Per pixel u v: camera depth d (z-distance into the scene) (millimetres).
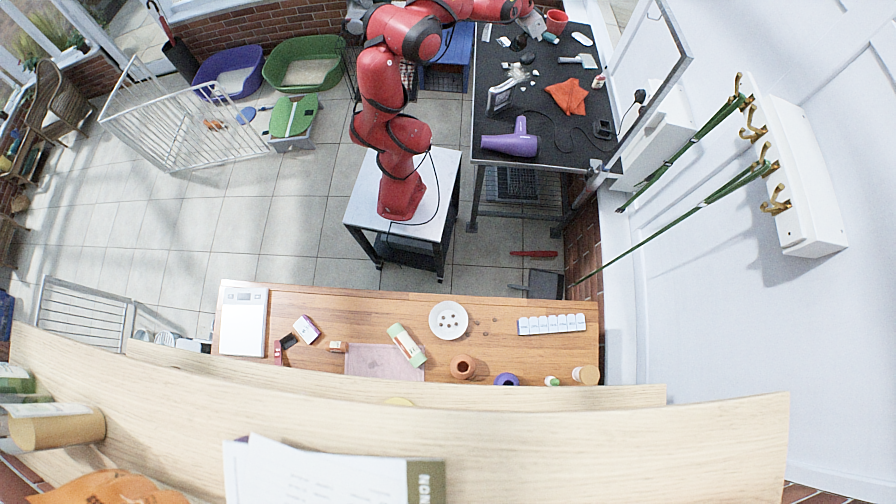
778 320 590
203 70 2177
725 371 754
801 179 434
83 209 2028
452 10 676
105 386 290
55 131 1931
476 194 1546
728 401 299
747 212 707
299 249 1949
